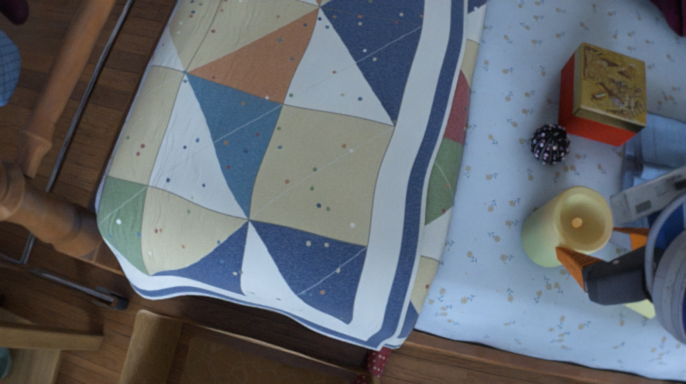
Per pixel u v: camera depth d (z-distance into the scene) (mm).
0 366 967
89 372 1153
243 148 658
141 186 640
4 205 516
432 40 706
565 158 680
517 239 648
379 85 686
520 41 732
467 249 644
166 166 648
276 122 670
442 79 687
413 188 645
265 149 659
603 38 736
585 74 629
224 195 642
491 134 691
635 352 622
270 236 628
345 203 639
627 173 657
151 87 667
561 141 642
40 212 589
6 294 1202
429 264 623
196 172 650
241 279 645
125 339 1178
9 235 1247
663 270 363
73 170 1300
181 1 719
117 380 1149
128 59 1394
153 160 646
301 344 1181
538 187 669
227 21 704
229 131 663
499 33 735
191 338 1182
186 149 657
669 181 388
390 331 656
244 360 1169
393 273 616
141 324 936
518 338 654
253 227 631
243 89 683
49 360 981
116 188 644
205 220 635
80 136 1328
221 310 1202
